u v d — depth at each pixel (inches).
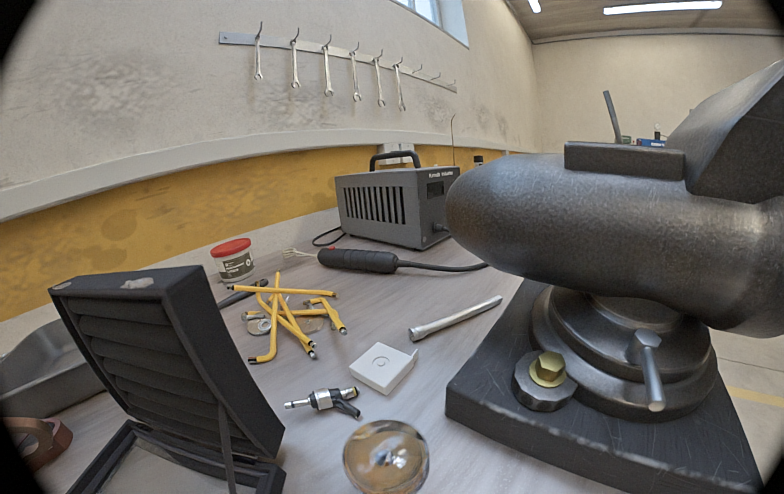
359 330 12.09
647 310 4.28
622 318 4.87
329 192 31.15
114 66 8.84
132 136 12.17
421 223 20.63
